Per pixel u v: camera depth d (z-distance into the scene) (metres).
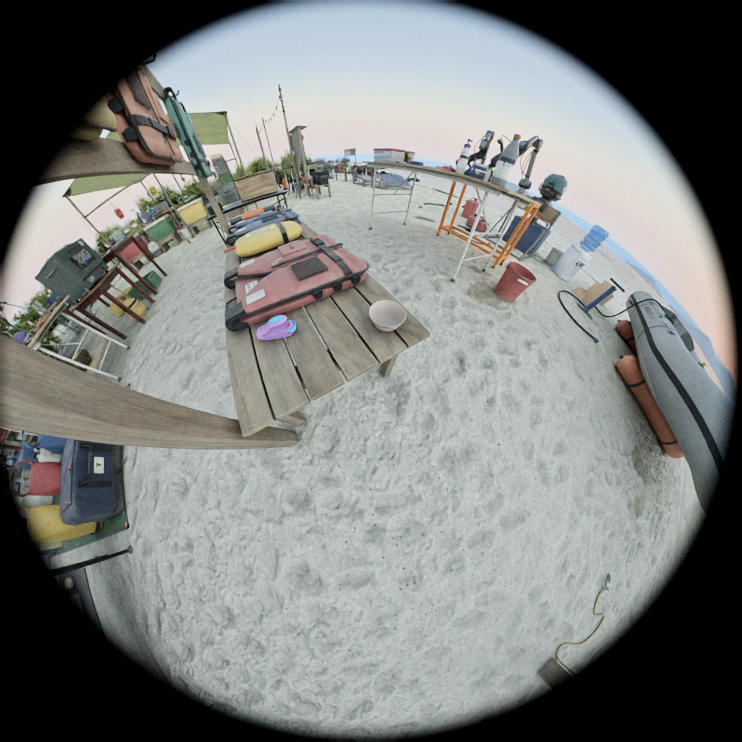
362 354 0.390
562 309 1.197
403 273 1.245
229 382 0.790
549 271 1.646
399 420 0.717
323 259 0.482
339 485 0.589
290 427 0.693
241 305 0.389
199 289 1.249
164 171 0.206
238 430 0.317
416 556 0.445
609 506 0.369
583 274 1.976
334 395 0.770
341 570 0.421
